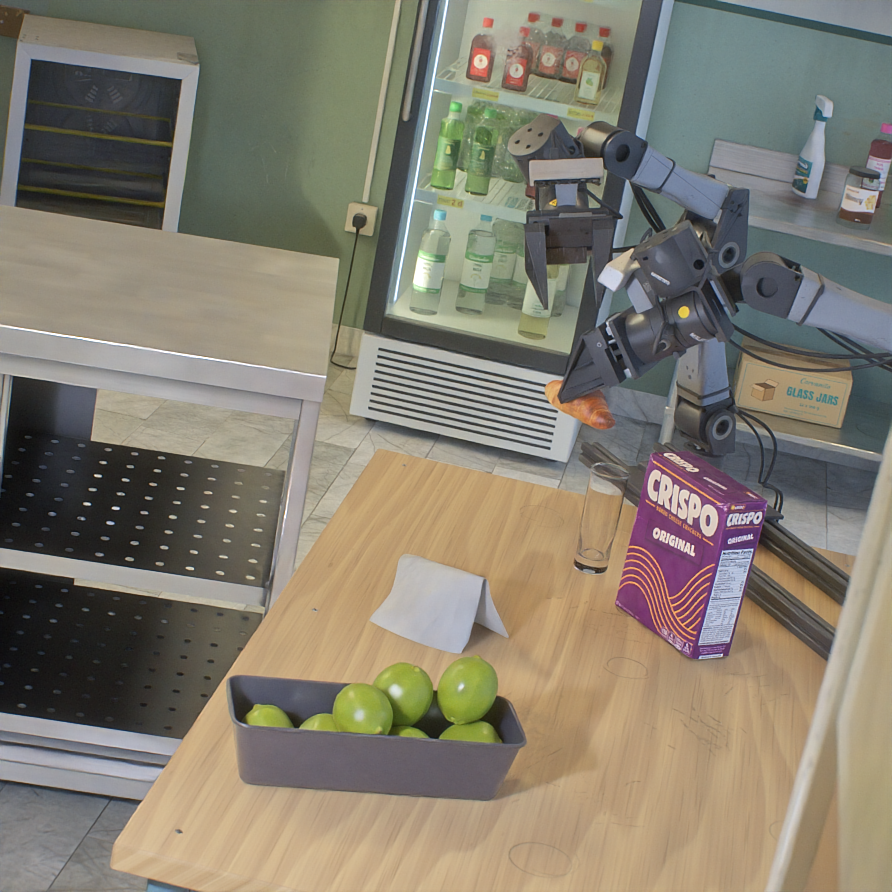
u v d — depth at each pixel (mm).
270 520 3553
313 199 5885
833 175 5591
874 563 760
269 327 3256
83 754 3366
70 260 3417
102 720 3387
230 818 1931
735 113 5599
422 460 2954
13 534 3303
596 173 2462
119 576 3268
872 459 5292
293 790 2002
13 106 5258
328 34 5725
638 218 5738
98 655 3606
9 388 3118
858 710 715
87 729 3364
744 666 2471
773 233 5685
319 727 2013
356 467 5146
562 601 2561
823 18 5476
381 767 2002
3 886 3136
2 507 3398
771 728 2322
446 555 2635
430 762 2008
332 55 5742
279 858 1880
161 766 3376
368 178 5825
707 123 5621
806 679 2466
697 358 2808
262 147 5862
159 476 3653
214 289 3403
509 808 2044
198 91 5842
